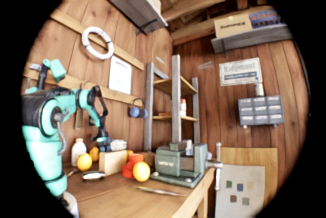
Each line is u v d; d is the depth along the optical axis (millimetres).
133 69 1146
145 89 1271
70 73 671
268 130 1213
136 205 285
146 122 1191
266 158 1152
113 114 912
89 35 762
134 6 984
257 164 1177
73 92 337
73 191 314
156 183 425
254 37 1275
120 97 957
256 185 1106
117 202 292
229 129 1411
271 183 1051
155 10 1031
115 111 930
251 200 1073
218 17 1722
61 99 236
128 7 991
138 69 1205
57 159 185
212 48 1687
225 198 1199
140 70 1230
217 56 1633
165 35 1794
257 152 1212
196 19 1951
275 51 1288
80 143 586
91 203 271
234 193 1177
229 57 1551
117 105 951
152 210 267
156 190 351
